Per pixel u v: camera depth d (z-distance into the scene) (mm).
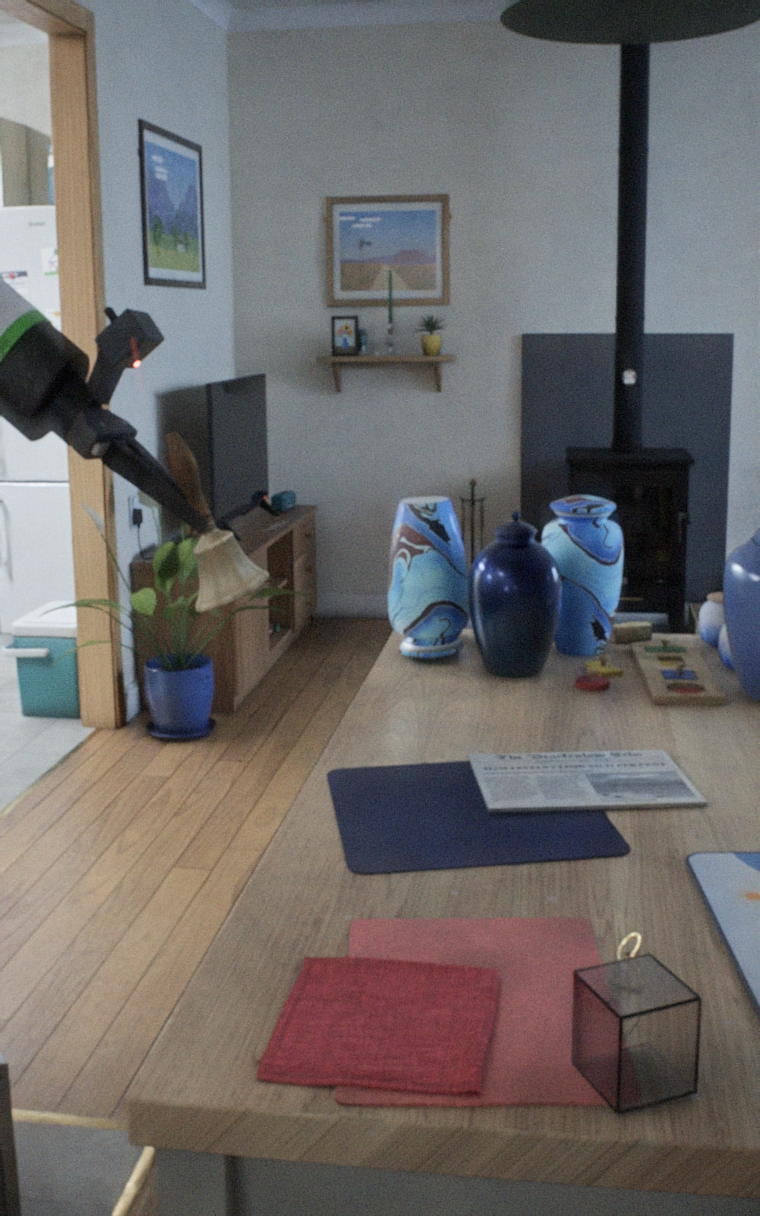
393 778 1708
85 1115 2335
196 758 4261
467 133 5742
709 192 5634
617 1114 982
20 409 1226
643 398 5828
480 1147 969
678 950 1237
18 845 3559
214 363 5756
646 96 5291
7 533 5717
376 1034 1084
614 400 5571
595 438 5895
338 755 1806
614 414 5580
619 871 1417
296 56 5788
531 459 5958
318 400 6077
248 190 5937
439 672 2223
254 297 6029
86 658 4541
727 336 5720
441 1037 1078
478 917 1313
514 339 5886
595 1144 954
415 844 1493
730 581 2008
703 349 5746
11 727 4602
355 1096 1004
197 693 4410
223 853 3504
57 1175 2167
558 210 5747
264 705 4840
